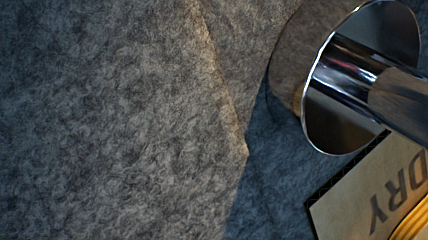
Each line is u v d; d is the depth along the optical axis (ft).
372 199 1.146
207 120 0.833
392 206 1.198
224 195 0.910
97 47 0.699
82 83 0.704
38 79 0.673
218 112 0.839
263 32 0.857
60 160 0.725
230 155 0.885
